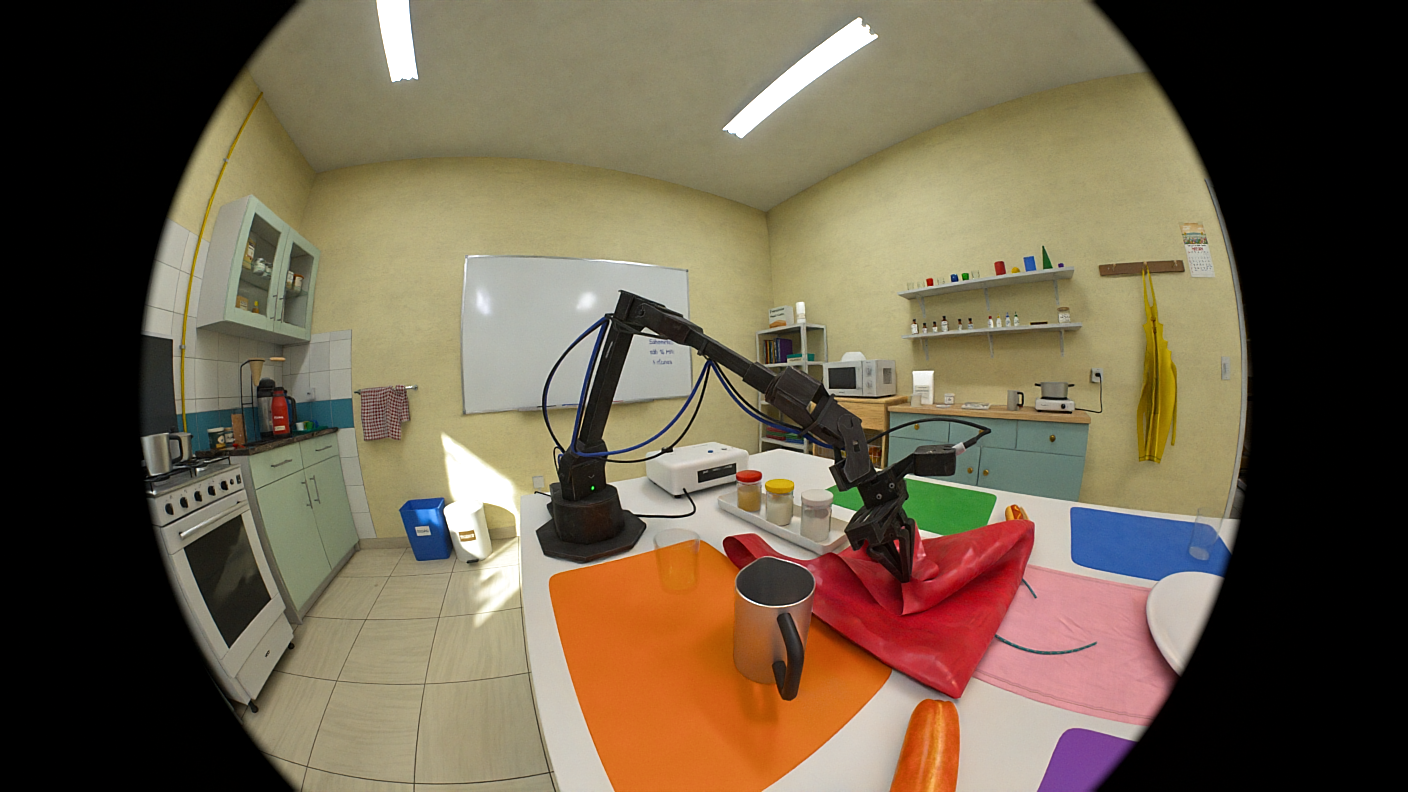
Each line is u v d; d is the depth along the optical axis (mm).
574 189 2070
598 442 536
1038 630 153
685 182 2510
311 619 540
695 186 2585
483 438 1845
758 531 554
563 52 972
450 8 435
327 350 1188
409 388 1510
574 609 334
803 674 223
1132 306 552
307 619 522
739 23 886
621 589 386
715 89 1398
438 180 1509
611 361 481
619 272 2295
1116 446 695
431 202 1513
